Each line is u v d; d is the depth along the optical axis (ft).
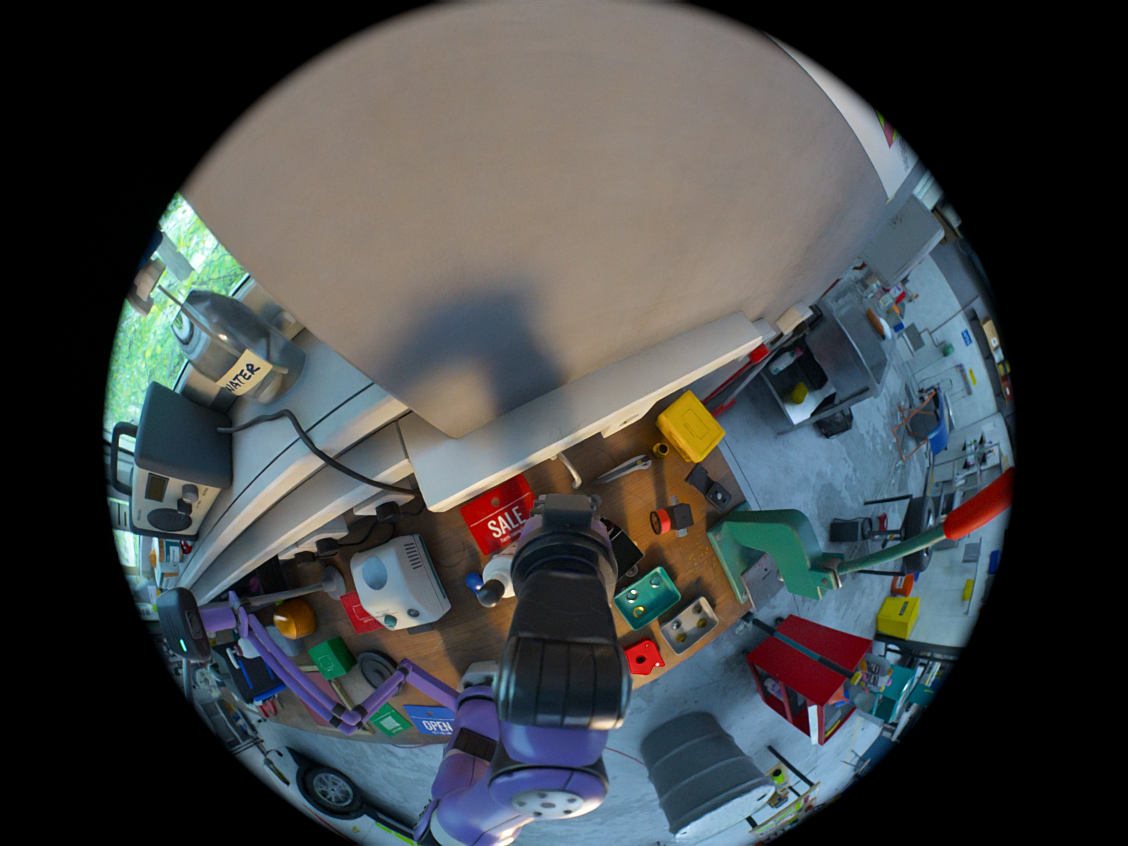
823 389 4.710
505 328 0.484
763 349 1.345
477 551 1.533
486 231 0.273
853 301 2.812
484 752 0.587
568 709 0.179
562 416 0.857
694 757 1.937
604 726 0.174
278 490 0.570
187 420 0.297
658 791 1.542
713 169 0.256
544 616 0.330
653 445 1.729
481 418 0.796
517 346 0.560
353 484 0.782
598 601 0.361
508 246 0.313
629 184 0.272
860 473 4.740
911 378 6.253
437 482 0.794
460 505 1.610
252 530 0.688
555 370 0.758
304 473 0.610
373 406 0.605
